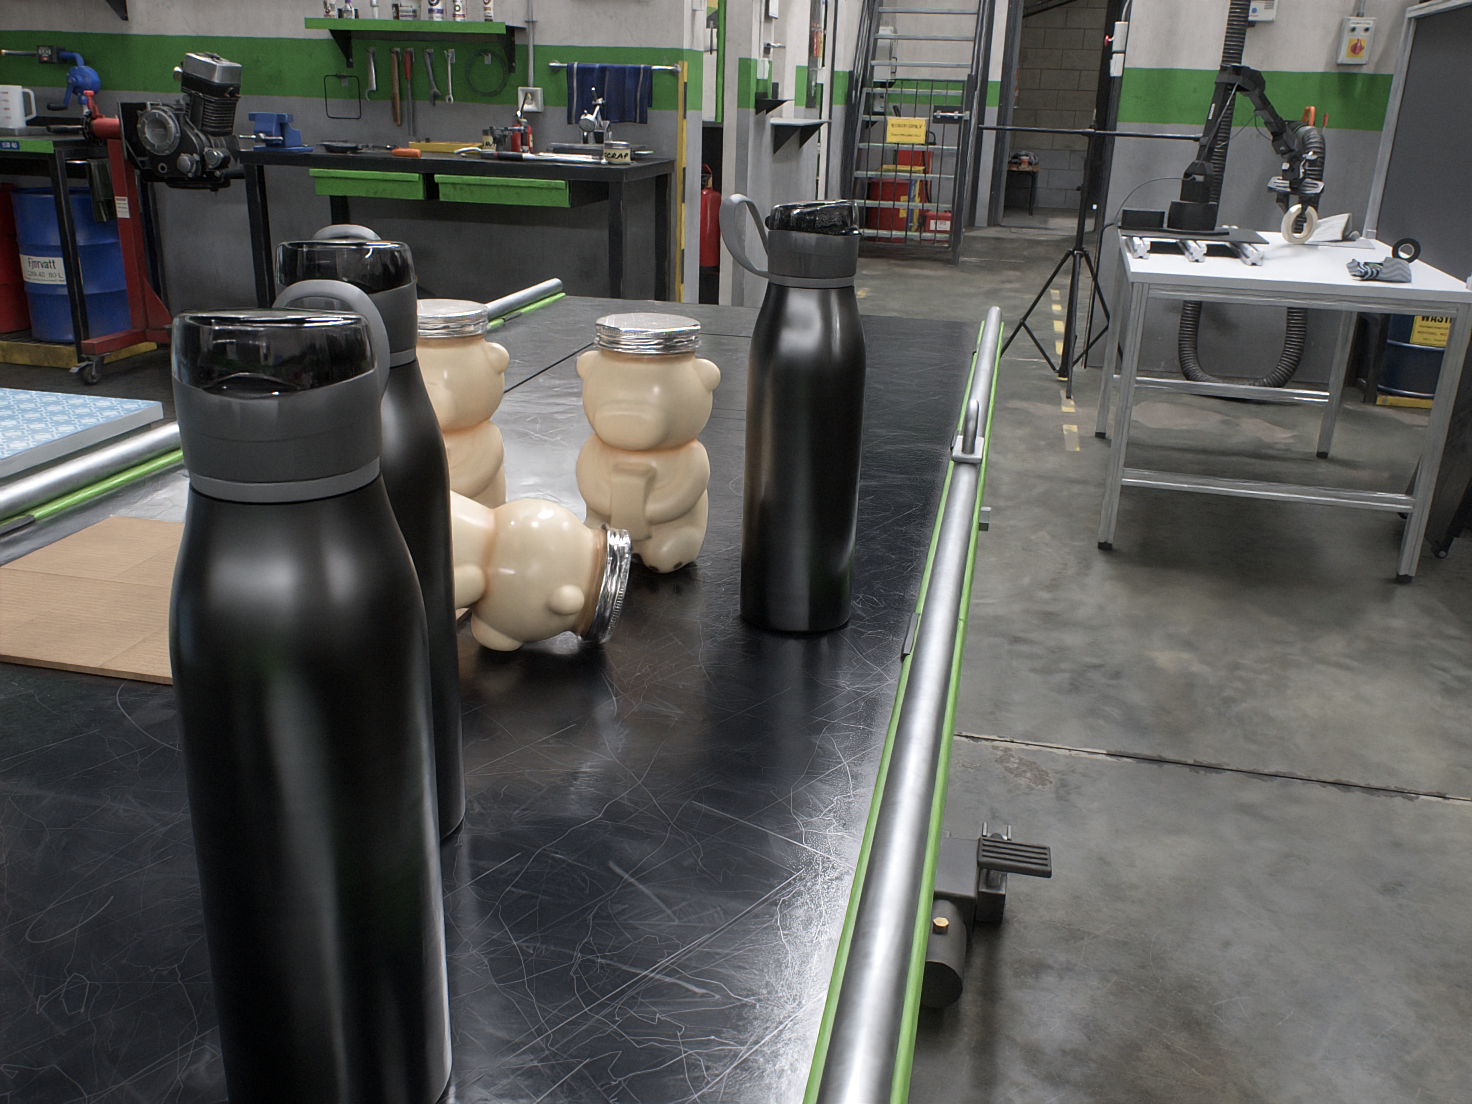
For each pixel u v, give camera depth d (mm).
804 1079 401
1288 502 3800
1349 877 1958
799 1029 422
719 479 1012
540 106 4731
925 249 9716
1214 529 3538
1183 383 4328
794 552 709
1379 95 5060
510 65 4720
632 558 816
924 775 538
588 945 460
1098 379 5390
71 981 433
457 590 644
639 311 1751
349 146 4383
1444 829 2097
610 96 4605
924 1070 1543
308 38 4872
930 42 11181
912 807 511
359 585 318
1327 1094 1526
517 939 462
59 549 807
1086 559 3275
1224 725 2424
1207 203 3525
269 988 343
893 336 1630
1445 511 3322
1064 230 11452
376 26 4595
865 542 881
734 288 6049
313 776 322
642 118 4613
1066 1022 1631
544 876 499
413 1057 368
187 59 4507
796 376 676
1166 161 5306
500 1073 399
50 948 449
